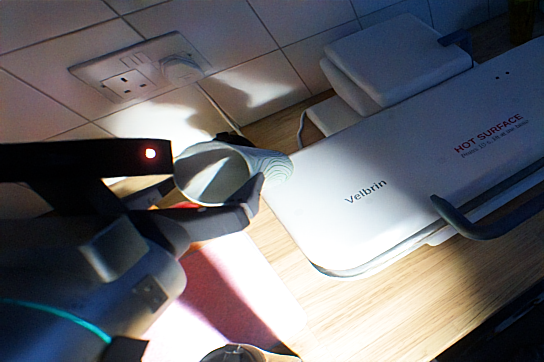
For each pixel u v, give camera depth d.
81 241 0.240
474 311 0.612
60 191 0.272
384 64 0.653
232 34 0.665
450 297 0.624
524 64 0.685
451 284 0.635
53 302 0.232
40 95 0.573
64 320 0.230
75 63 0.569
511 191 0.682
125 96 0.632
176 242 0.331
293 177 0.561
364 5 0.769
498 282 0.636
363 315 0.609
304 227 0.518
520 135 0.599
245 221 0.365
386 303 0.619
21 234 0.248
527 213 0.513
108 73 0.594
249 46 0.698
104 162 0.264
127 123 0.675
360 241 0.507
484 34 0.973
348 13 0.762
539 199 0.522
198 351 0.582
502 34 0.973
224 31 0.654
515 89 0.652
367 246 0.506
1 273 0.238
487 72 0.675
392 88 0.624
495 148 0.586
